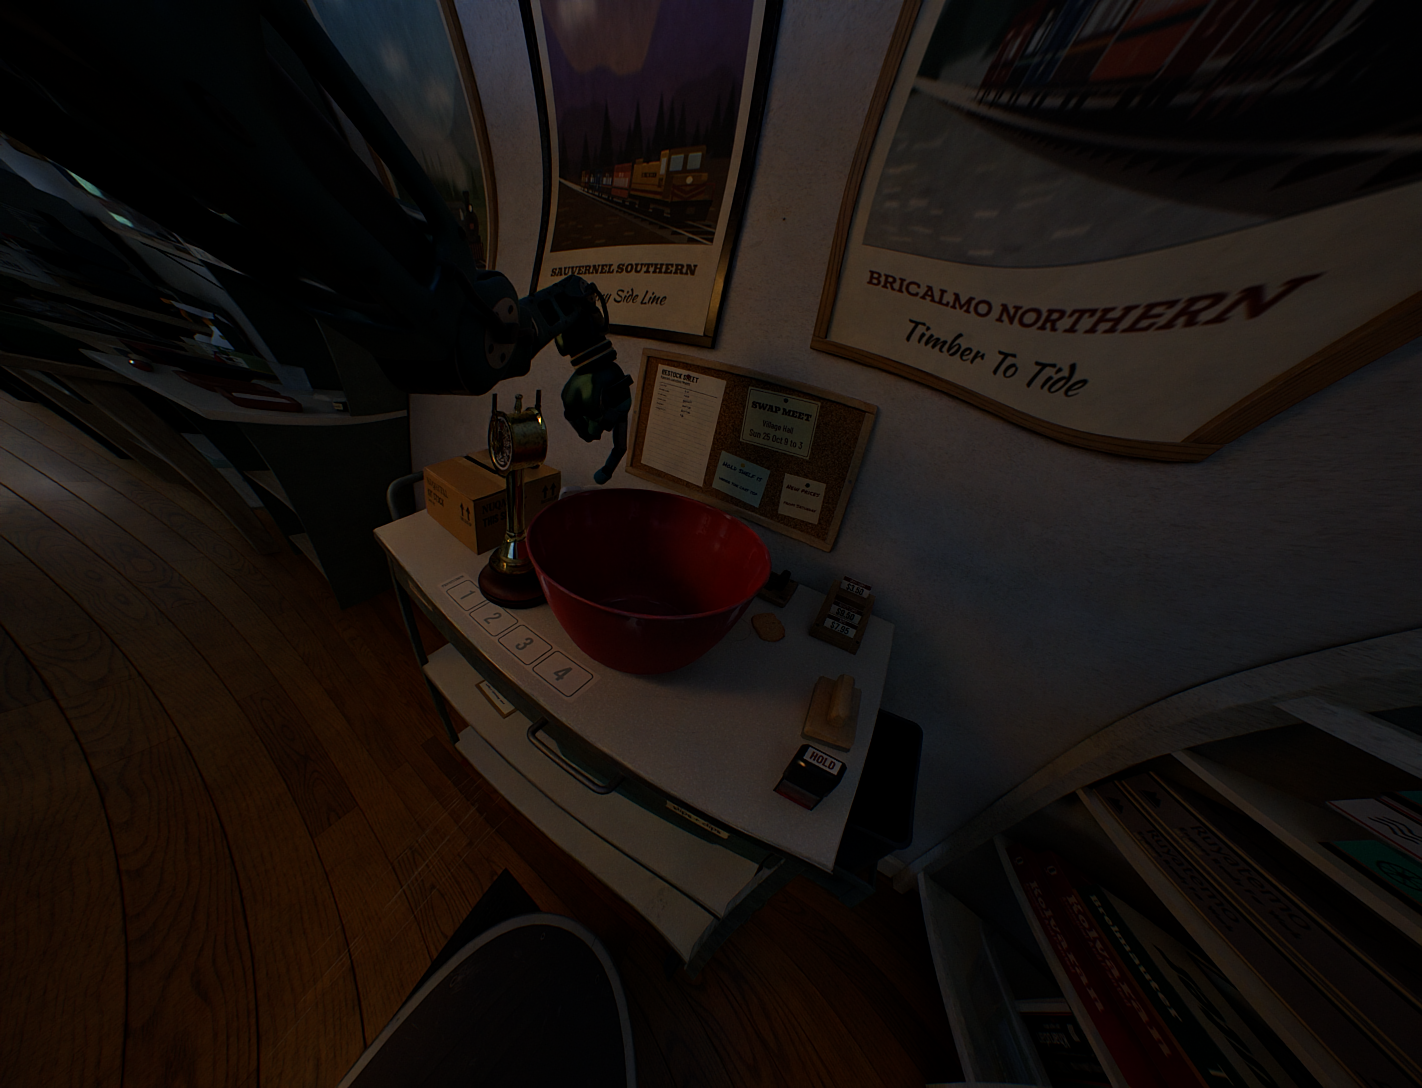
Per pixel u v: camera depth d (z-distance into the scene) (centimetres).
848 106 44.7
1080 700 54.5
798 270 56.6
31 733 96.2
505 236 82.7
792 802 34.0
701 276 64.1
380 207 13.0
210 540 158.7
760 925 77.2
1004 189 40.1
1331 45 34.1
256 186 10.1
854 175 45.3
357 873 74.1
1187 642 46.6
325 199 10.9
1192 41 35.5
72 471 193.7
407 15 75.2
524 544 52.8
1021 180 39.5
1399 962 41.6
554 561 49.3
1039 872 60.6
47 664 109.6
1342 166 34.7
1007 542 54.4
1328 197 35.0
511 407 100.3
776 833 30.6
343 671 111.6
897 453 60.1
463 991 51.4
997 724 63.3
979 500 55.2
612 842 53.7
